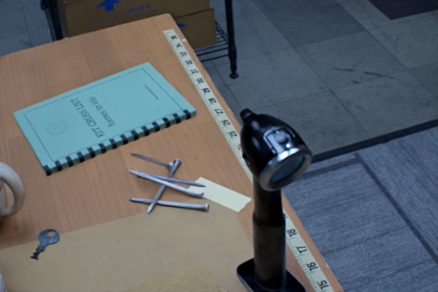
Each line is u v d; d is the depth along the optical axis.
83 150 0.867
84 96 0.958
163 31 1.093
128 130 0.891
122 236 0.760
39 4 3.154
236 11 2.931
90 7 2.276
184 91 0.962
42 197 0.819
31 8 3.131
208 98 0.944
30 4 3.165
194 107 0.932
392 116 2.304
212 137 0.880
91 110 0.931
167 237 0.754
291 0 2.972
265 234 0.632
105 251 0.744
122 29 1.110
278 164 0.556
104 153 0.873
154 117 0.908
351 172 2.111
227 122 0.901
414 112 2.311
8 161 0.876
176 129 0.898
